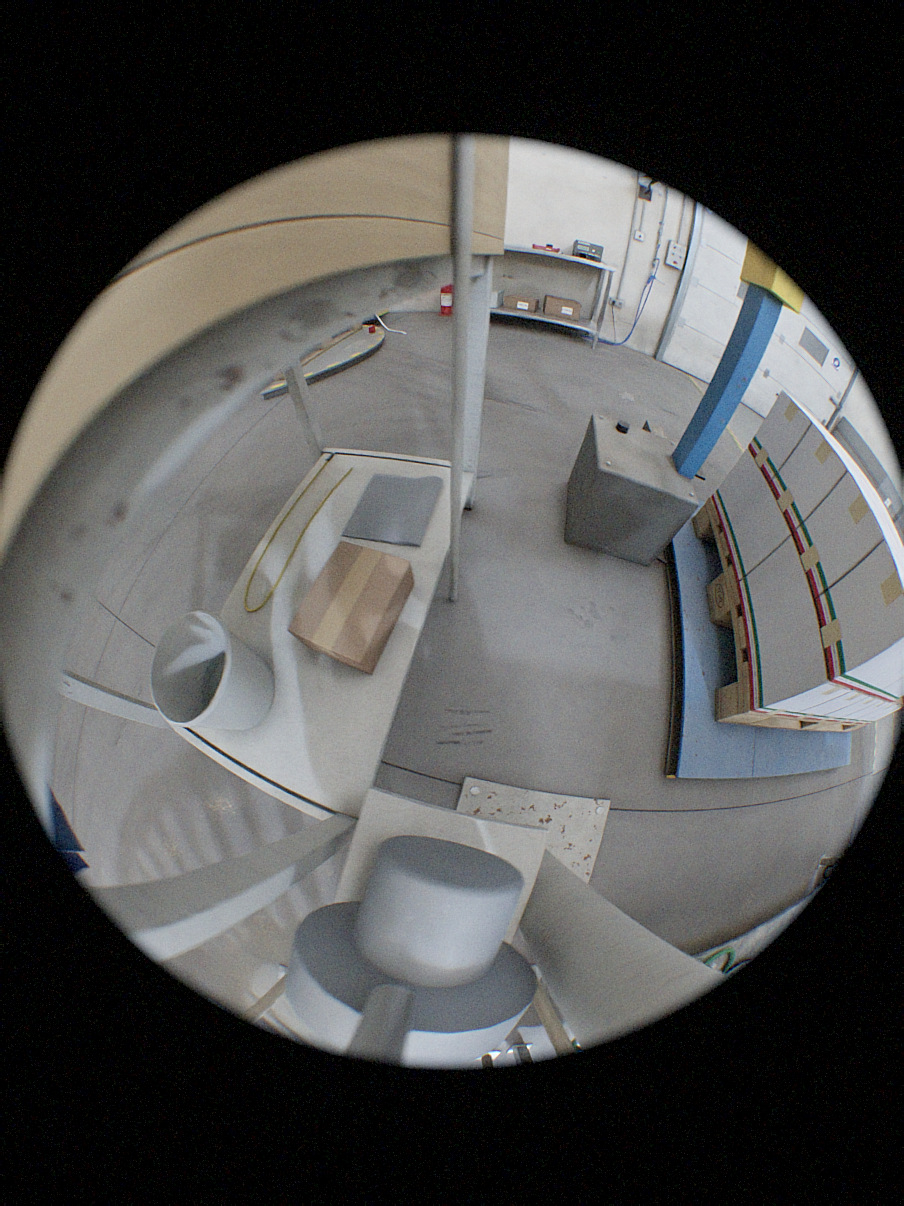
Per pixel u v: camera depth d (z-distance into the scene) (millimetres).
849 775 460
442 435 1313
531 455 1253
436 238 158
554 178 781
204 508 1148
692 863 531
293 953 146
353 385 1610
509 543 1029
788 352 1177
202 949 322
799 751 560
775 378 1575
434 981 136
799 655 406
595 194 830
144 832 516
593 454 802
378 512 850
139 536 1100
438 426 1350
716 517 834
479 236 238
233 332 87
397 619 702
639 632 883
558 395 1556
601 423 843
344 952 161
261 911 480
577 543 1012
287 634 687
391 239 114
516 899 206
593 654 854
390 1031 52
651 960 105
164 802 593
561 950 187
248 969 333
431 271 231
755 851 485
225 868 168
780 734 607
